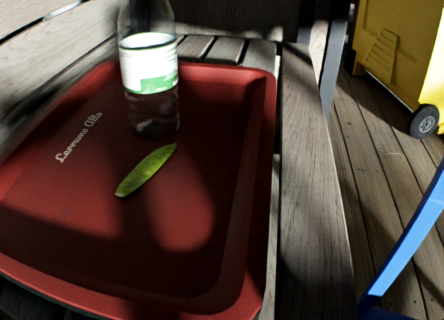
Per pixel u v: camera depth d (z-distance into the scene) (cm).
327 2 77.1
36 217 23.3
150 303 18.3
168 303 18.9
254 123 39.1
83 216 24.6
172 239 24.2
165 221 25.6
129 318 16.2
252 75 49.9
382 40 162.7
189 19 81.8
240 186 29.9
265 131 35.4
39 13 38.8
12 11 31.9
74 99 40.1
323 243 27.4
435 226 101.5
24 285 16.6
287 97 51.0
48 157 30.5
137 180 28.9
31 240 21.1
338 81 200.7
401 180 121.7
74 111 38.8
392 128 156.5
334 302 22.3
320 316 21.2
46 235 22.0
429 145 145.7
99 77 46.7
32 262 19.0
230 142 36.1
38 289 16.1
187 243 24.0
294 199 31.9
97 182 28.4
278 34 83.1
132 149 33.4
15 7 32.4
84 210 25.2
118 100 42.4
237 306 18.1
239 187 29.9
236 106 43.3
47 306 18.0
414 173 126.1
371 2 170.9
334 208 31.2
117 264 21.3
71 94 39.7
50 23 42.6
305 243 27.3
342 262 25.6
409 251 46.4
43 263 19.5
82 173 29.2
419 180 122.3
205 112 41.3
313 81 57.5
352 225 100.4
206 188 29.6
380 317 58.1
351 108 170.5
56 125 35.3
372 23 173.6
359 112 167.4
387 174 124.4
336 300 22.4
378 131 152.5
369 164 129.2
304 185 33.8
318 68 88.1
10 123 36.3
